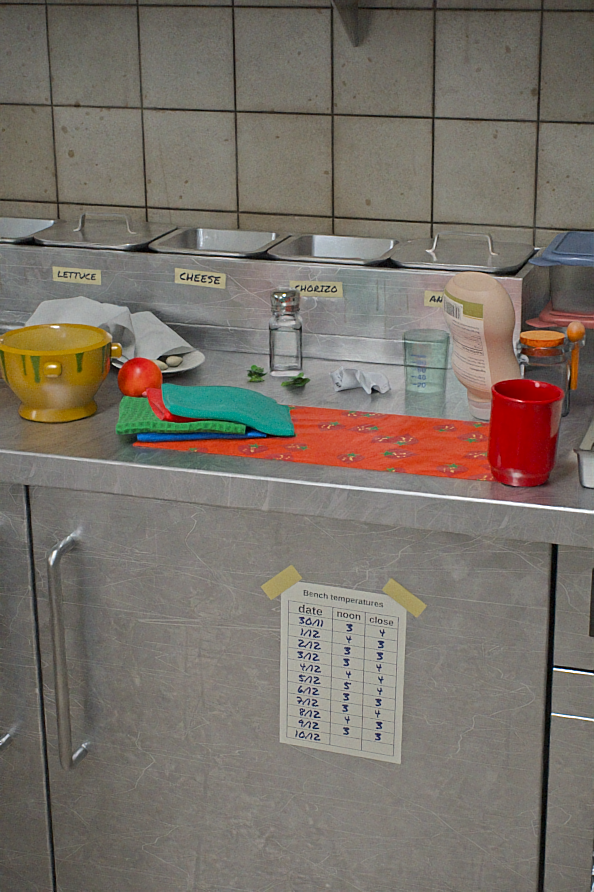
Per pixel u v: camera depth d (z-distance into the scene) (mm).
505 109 2306
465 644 1833
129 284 2321
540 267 2250
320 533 1848
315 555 1858
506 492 1760
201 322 2304
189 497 1853
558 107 2282
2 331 2311
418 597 1833
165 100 2463
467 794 1892
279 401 2079
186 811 2026
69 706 2034
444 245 2299
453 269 2199
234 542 1887
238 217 2484
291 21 2364
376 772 1922
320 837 1975
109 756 2038
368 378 2109
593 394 2092
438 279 2174
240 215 2482
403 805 1924
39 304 2377
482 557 1794
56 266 2349
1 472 1923
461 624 1827
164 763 2014
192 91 2445
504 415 1747
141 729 2010
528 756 1851
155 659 1971
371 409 2043
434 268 2207
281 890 2018
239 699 1951
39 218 2534
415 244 2308
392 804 1928
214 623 1929
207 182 2483
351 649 1881
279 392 2116
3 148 2574
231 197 2478
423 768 1900
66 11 2470
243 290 2268
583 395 2089
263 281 2254
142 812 2048
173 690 1977
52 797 2086
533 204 2335
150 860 2068
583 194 2308
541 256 2261
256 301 2267
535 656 1810
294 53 2378
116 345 2024
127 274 2317
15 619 2019
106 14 2451
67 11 2469
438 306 2185
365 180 2403
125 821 2061
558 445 1904
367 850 1959
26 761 2082
